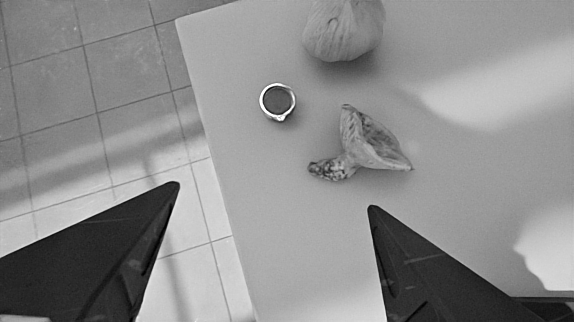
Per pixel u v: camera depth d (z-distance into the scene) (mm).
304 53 213
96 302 53
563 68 209
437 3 219
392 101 206
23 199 990
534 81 207
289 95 190
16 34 1097
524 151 199
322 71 210
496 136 201
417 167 197
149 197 90
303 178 197
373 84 208
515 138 200
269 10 219
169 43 1085
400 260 83
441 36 214
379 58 211
